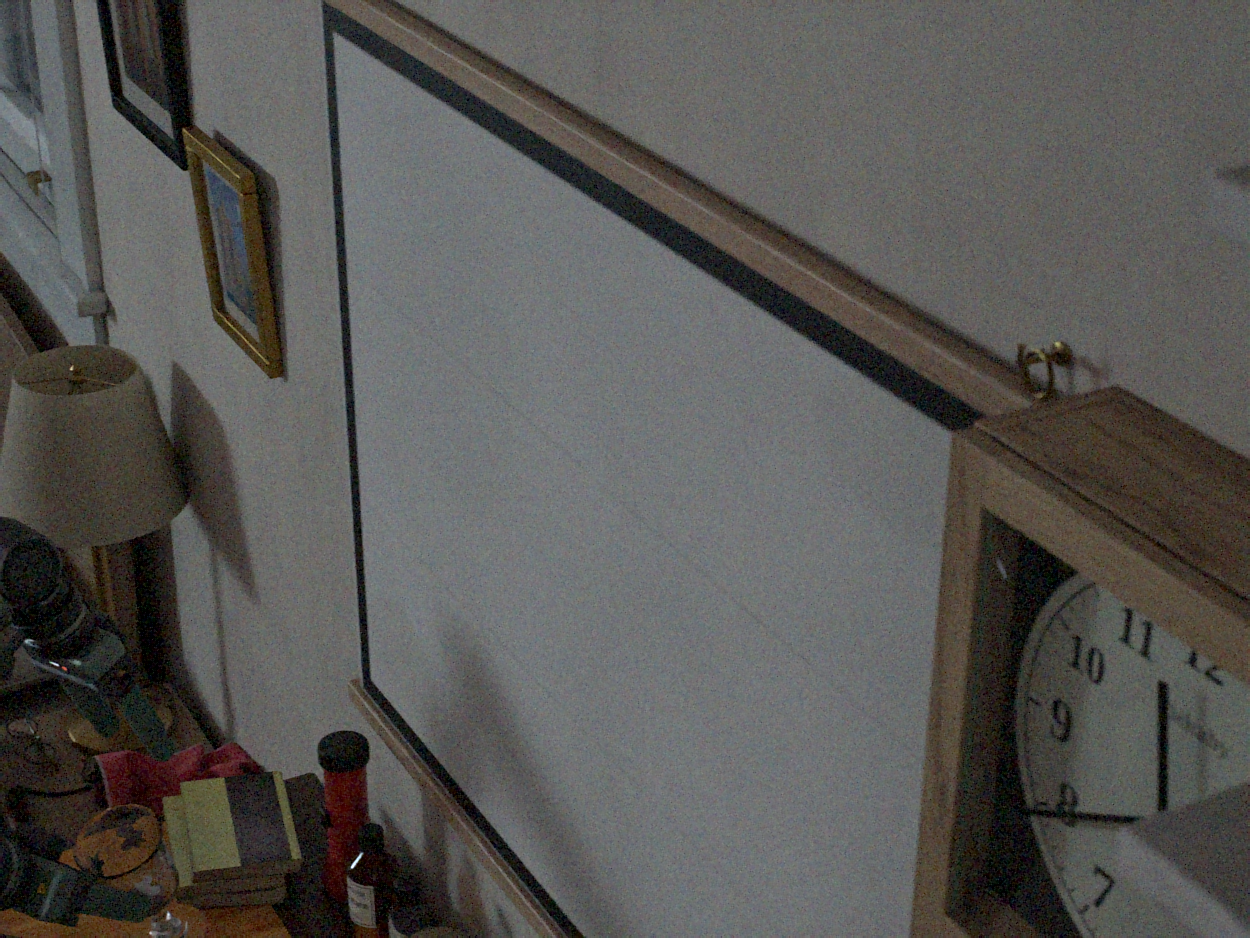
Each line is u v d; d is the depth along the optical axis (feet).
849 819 4.668
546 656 5.947
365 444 6.859
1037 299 3.781
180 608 9.669
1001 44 3.710
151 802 8.772
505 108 5.330
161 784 8.757
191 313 8.459
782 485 4.601
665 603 5.223
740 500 4.779
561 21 5.136
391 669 7.128
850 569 4.433
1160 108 3.398
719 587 4.958
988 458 3.423
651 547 5.222
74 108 9.217
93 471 8.543
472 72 5.453
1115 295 3.595
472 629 6.396
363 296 6.577
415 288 6.190
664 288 4.869
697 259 4.704
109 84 8.565
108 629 6.990
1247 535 3.184
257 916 7.320
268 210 7.354
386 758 7.556
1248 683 2.999
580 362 5.339
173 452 8.907
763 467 4.656
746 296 4.555
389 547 6.877
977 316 3.946
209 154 7.460
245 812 7.557
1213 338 3.410
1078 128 3.582
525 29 5.315
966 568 3.545
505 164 5.466
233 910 7.348
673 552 5.124
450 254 5.909
